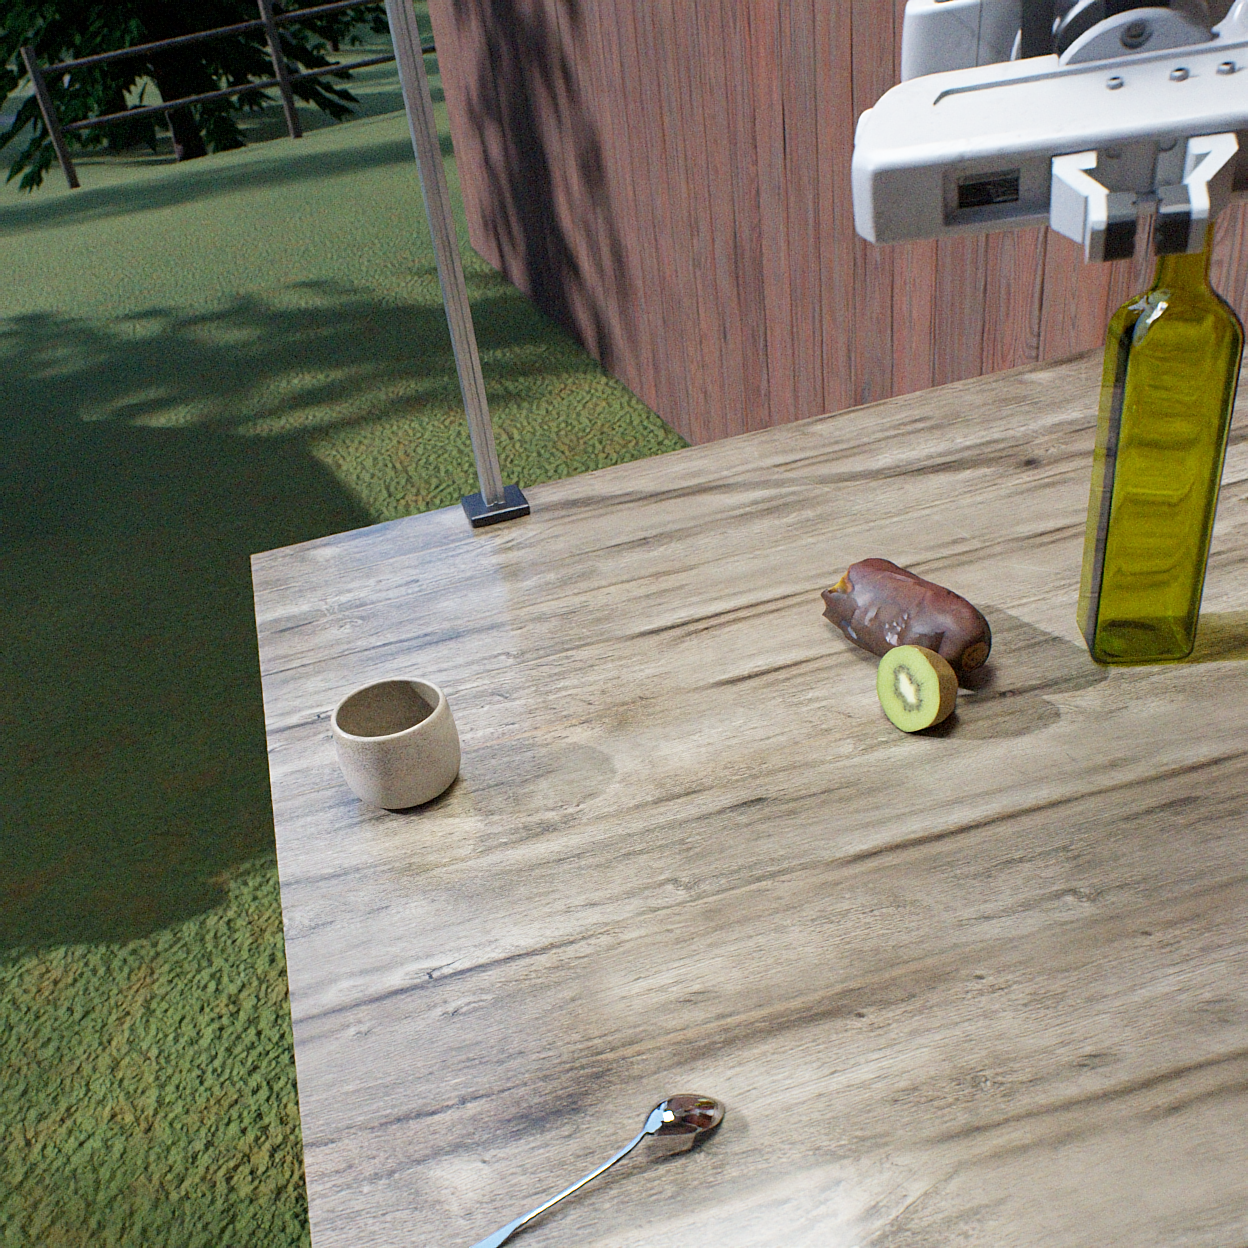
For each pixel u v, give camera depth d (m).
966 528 1.051
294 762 0.928
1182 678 0.829
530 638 1.022
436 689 0.853
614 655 0.977
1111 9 0.468
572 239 3.990
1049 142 0.445
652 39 2.829
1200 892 0.670
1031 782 0.768
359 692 0.869
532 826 0.816
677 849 0.772
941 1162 0.562
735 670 0.930
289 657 1.065
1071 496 1.066
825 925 0.697
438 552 1.189
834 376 2.386
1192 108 0.430
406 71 1.012
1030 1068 0.596
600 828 0.802
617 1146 0.599
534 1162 0.599
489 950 0.726
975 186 0.469
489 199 5.088
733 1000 0.663
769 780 0.813
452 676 0.993
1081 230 0.438
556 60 3.615
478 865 0.792
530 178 4.312
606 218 3.562
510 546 1.173
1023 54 0.506
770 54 2.277
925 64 0.527
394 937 0.749
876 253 2.097
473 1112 0.630
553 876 0.771
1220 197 0.427
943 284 1.920
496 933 0.737
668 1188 0.575
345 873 0.808
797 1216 0.552
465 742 0.911
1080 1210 0.532
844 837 0.755
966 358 1.914
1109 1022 0.610
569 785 0.846
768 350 2.668
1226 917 0.652
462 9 4.618
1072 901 0.680
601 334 3.963
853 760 0.816
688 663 0.949
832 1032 0.634
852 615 0.910
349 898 0.786
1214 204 0.426
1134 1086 0.578
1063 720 0.813
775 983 0.668
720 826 0.783
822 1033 0.634
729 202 2.653
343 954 0.744
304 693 1.010
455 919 0.753
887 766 0.805
